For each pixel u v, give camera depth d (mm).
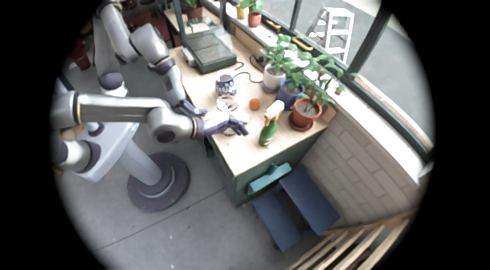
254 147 714
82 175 657
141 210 1321
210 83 928
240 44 1167
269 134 642
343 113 688
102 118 364
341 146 802
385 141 587
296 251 1201
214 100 858
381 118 649
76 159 598
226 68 1007
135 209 1321
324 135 878
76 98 311
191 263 1135
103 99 347
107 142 750
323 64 811
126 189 1408
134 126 856
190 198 1399
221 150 701
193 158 1602
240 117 793
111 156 736
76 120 324
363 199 794
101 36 542
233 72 845
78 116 316
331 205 965
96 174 689
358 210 853
